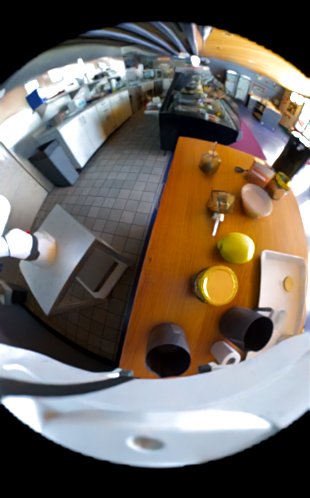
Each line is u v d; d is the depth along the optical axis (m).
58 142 1.025
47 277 0.471
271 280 0.277
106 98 1.244
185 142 0.468
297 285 0.259
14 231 0.298
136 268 1.213
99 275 0.959
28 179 1.163
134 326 0.273
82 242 0.513
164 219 0.352
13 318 0.694
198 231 0.336
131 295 1.139
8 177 0.812
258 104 2.142
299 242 0.304
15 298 0.932
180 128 1.186
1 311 0.616
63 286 0.460
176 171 0.407
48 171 1.283
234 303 0.274
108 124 1.709
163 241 0.333
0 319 0.509
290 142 0.205
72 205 1.504
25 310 0.999
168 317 0.276
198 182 0.388
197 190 0.378
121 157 1.736
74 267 0.481
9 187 0.886
